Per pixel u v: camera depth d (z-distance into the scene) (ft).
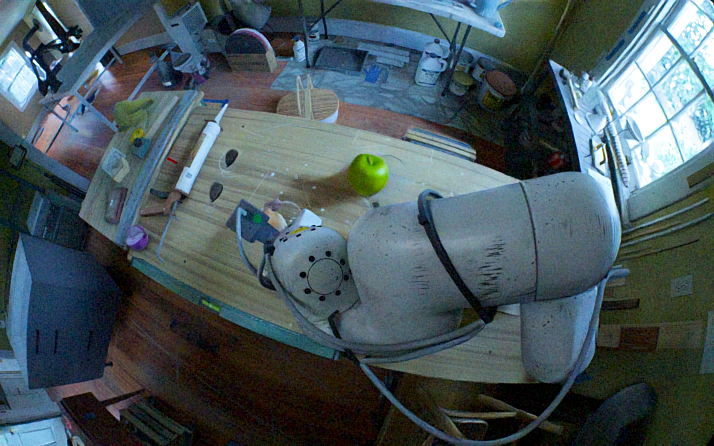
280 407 3.632
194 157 1.908
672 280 0.915
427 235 0.445
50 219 3.151
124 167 2.013
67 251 3.004
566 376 0.394
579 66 2.973
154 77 6.310
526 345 0.529
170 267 1.797
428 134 2.114
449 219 0.447
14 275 1.464
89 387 3.308
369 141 2.081
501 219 0.379
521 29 3.992
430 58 4.809
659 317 0.985
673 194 1.022
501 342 1.574
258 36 4.823
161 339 3.948
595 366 1.788
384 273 0.501
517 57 4.856
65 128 6.301
